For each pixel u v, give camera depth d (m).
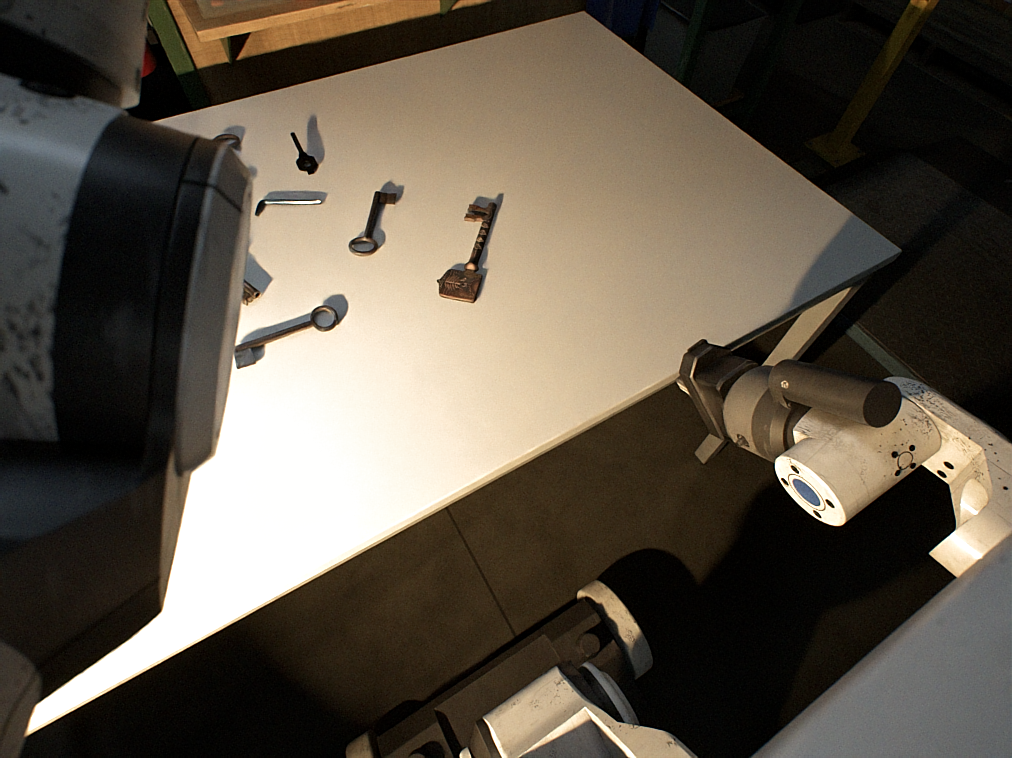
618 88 1.031
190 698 1.142
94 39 0.123
